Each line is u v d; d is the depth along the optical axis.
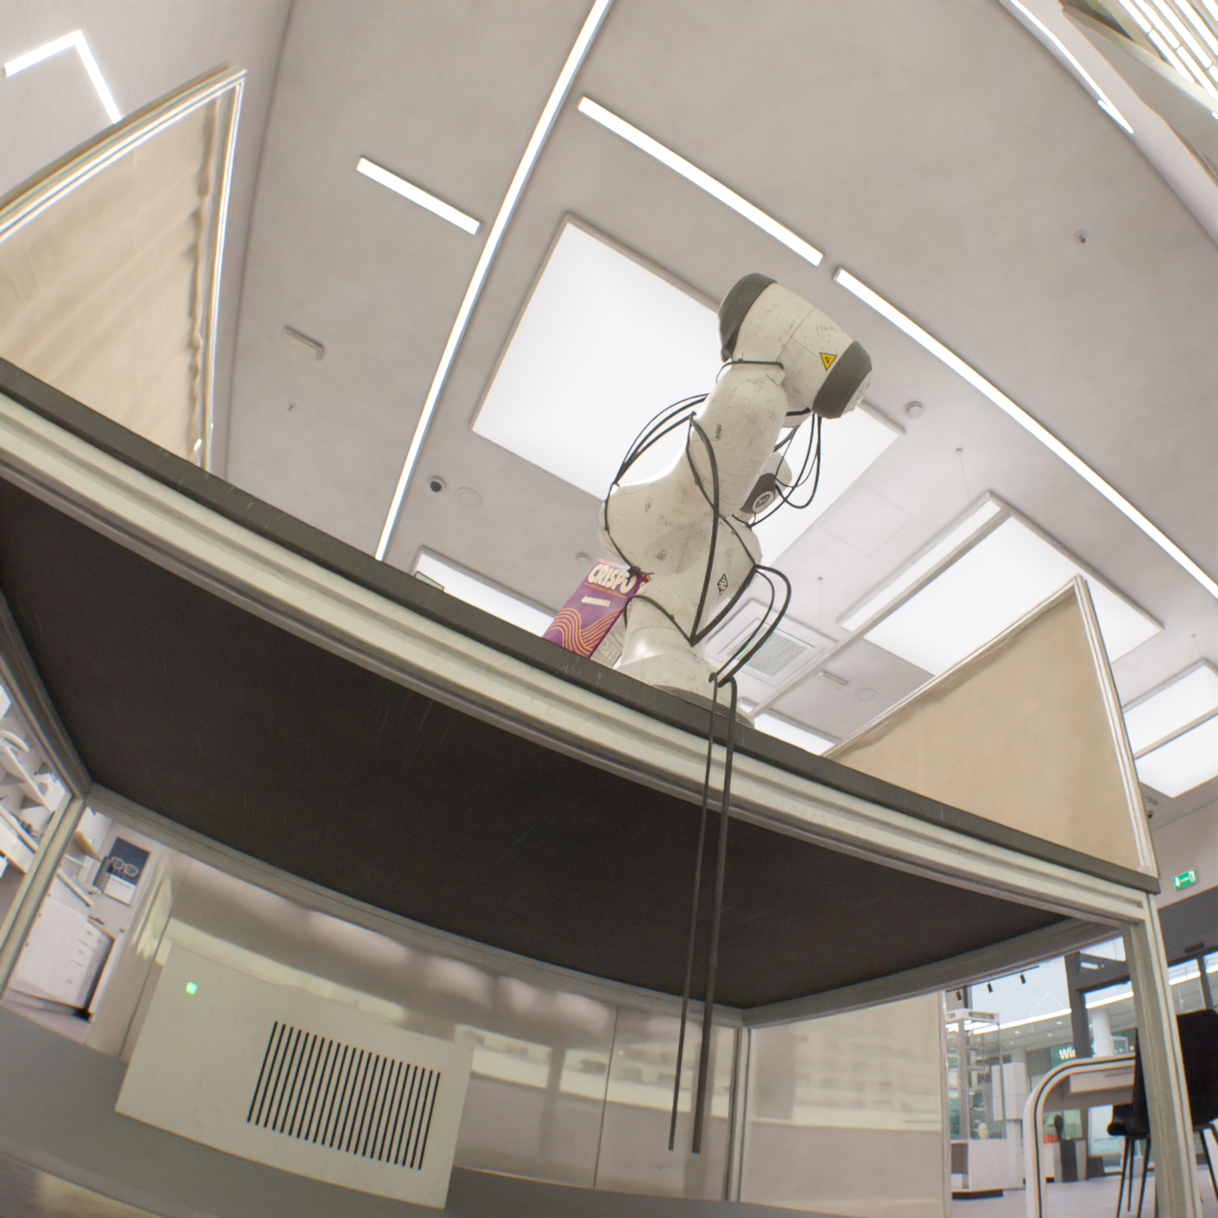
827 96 3.170
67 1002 4.284
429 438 4.892
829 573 5.487
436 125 3.376
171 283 1.044
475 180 3.587
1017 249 3.591
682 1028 0.504
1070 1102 3.012
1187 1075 2.389
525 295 4.069
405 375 4.526
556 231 3.779
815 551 5.336
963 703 1.718
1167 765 7.142
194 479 0.564
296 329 4.310
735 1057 1.762
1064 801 1.314
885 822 0.820
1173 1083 0.828
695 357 4.218
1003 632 1.645
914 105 3.149
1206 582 5.111
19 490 0.583
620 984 1.697
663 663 0.798
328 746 0.882
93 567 0.662
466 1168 1.247
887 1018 2.192
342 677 0.745
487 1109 1.451
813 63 3.067
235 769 1.009
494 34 3.049
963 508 4.911
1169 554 4.918
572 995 1.725
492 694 0.642
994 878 0.864
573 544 5.517
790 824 0.781
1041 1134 2.667
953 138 3.235
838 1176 1.784
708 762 0.657
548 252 3.806
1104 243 3.487
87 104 1.899
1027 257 3.614
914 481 4.788
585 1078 1.616
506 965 1.576
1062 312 3.808
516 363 4.341
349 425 4.861
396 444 4.955
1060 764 1.363
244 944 1.354
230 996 0.669
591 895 1.177
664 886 1.100
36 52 1.528
